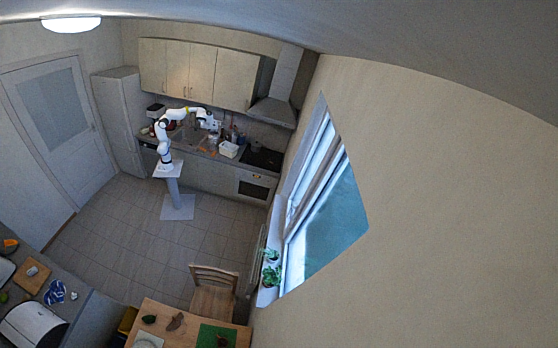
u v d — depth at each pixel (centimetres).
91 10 33.2
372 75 39.6
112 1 21.1
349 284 27.1
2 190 60.8
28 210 89.4
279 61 169.7
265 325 76.2
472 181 12.3
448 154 15.8
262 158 246.4
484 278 8.6
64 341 42.0
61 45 85.3
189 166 233.5
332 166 83.4
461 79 12.9
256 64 165.3
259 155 249.6
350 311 23.8
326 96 89.0
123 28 147.8
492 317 6.7
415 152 21.3
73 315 54.5
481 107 12.0
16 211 75.5
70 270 114.2
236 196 260.8
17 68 52.9
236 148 223.2
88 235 152.0
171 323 90.0
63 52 90.3
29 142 83.6
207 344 88.9
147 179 254.4
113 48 151.7
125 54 172.4
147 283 151.0
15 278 41.8
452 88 15.8
